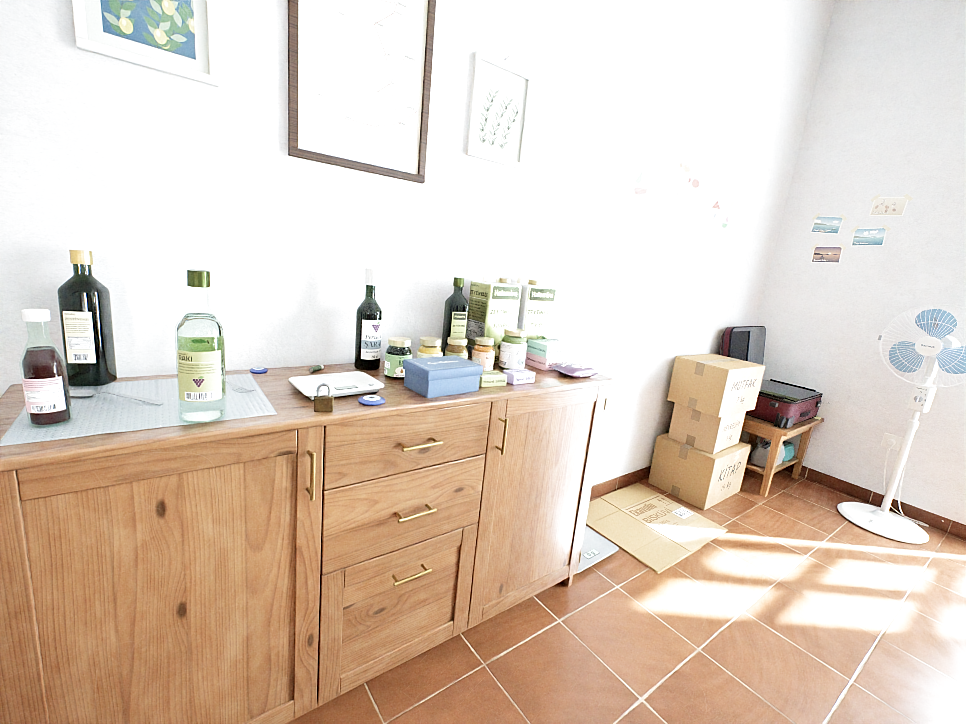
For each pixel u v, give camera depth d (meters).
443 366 1.165
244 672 0.993
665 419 2.703
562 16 1.586
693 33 2.023
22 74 0.880
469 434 1.213
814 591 1.855
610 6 1.704
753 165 2.610
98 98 0.948
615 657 1.438
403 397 1.119
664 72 1.970
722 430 2.408
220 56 1.050
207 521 0.871
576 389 1.427
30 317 0.732
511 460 1.348
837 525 2.399
